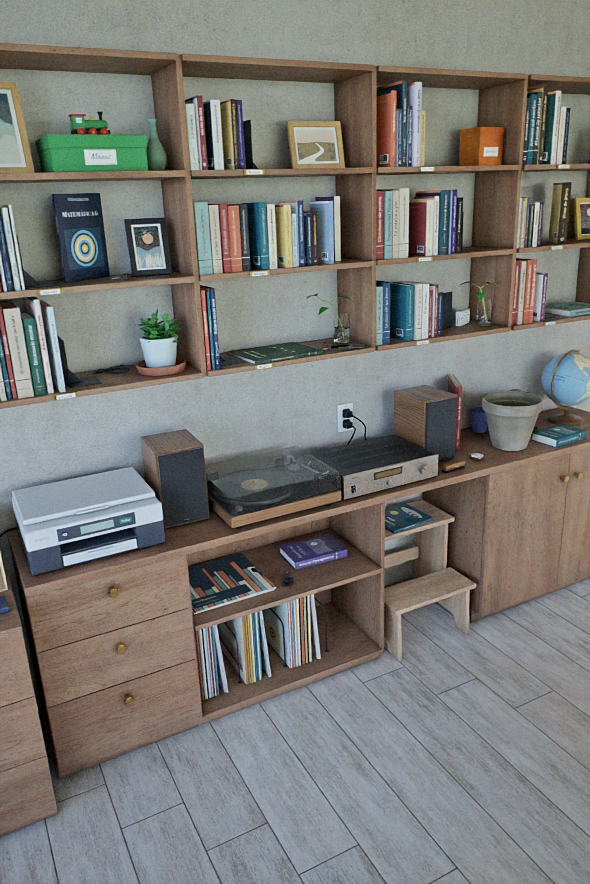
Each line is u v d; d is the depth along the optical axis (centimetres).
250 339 265.2
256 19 233.3
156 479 233.1
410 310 266.8
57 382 215.2
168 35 222.0
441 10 263.8
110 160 202.2
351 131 247.7
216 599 252.0
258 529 237.0
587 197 323.1
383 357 296.4
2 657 193.0
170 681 239.2
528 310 294.1
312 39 243.9
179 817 220.2
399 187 276.8
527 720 255.1
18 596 251.1
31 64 199.2
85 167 199.7
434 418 278.9
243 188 247.4
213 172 214.7
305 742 248.7
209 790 229.9
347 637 292.2
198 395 261.7
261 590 256.8
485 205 289.6
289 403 281.2
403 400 287.0
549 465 299.2
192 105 208.7
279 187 253.6
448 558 319.6
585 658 287.5
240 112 215.8
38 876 202.5
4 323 203.2
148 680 234.9
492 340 322.5
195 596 254.5
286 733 253.2
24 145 199.9
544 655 290.3
